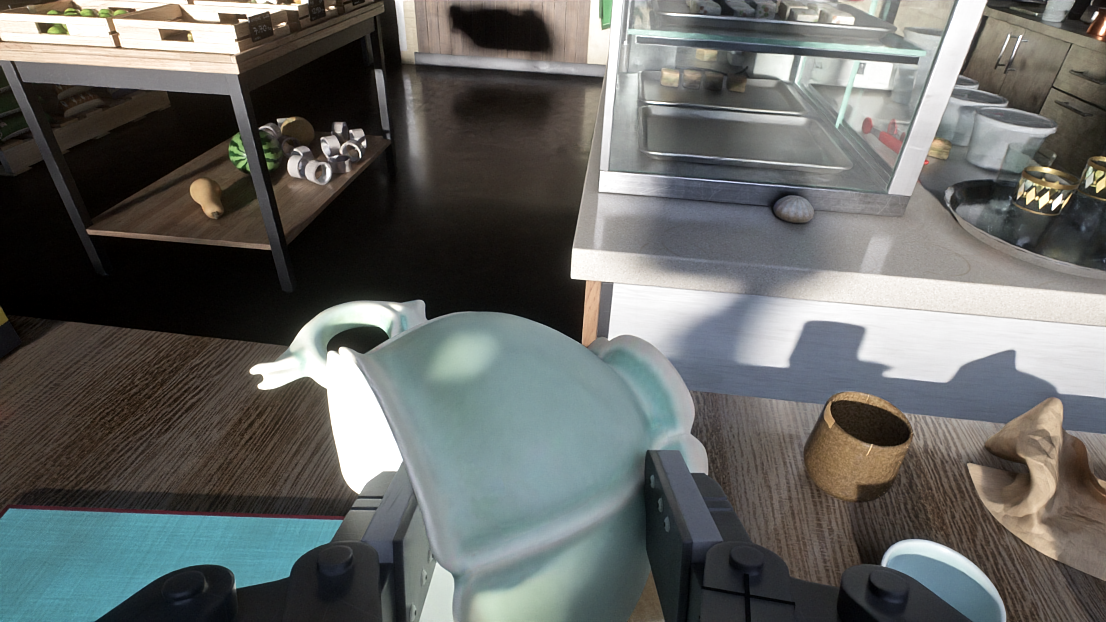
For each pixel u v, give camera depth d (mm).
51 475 527
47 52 1699
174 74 1731
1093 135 2251
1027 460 542
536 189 3014
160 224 2115
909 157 724
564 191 3010
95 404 601
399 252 2426
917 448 606
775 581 84
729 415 633
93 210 2610
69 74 1759
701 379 747
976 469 582
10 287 2095
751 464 579
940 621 76
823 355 709
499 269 2353
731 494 548
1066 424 735
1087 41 2278
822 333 691
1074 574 493
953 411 739
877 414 545
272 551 475
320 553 85
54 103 3148
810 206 739
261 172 1877
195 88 1750
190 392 623
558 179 3135
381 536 94
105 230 2061
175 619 74
